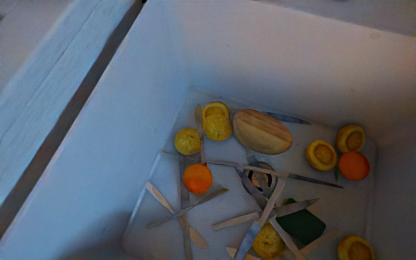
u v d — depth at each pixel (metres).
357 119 0.546
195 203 0.535
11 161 0.284
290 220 0.502
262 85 0.555
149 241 0.521
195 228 0.529
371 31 0.350
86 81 0.366
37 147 0.314
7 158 0.278
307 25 0.376
